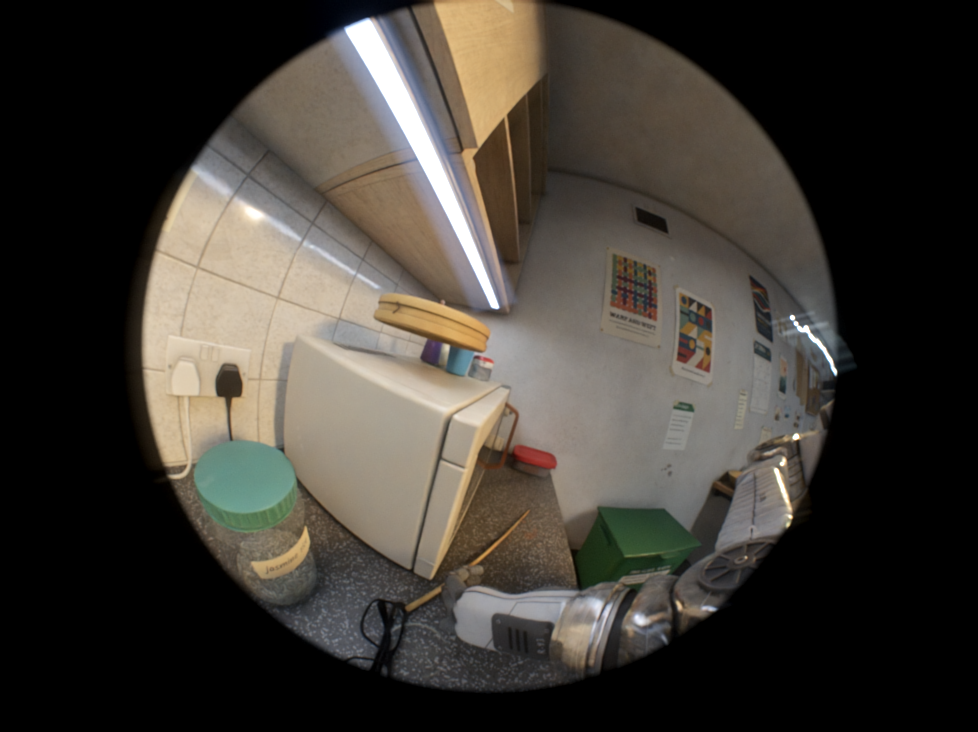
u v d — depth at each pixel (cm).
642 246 66.0
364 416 16.1
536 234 75.7
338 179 17.0
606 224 70.7
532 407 65.3
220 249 7.6
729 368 48.4
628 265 66.0
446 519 13.1
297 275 22.2
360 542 14.1
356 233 31.4
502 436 65.4
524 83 13.6
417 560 12.5
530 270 73.4
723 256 54.6
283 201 14.2
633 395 58.7
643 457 53.4
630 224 68.5
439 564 14.2
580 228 72.6
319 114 6.0
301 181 15.1
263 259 15.1
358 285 37.1
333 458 16.2
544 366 66.8
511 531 25.5
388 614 5.7
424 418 14.9
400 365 30.1
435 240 32.9
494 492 37.9
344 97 5.2
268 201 11.8
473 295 60.3
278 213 14.4
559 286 70.3
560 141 60.8
